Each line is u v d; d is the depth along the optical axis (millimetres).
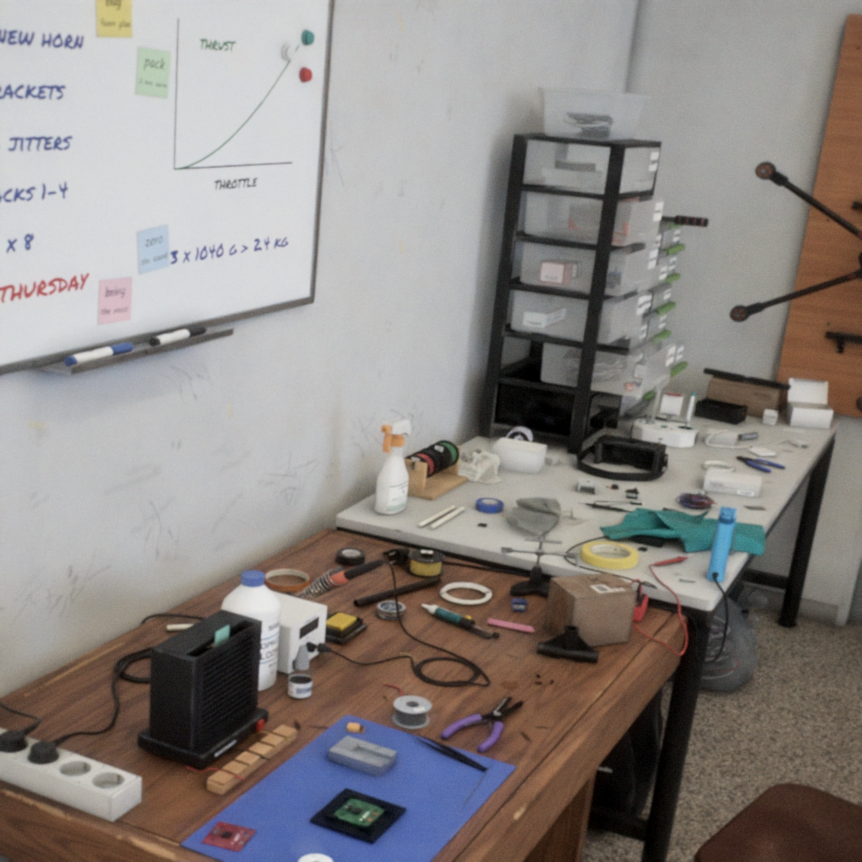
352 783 1737
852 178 3629
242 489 2489
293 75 2279
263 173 2270
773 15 3640
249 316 2333
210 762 1747
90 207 1897
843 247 3690
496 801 1724
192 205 2112
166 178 2036
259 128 2227
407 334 2963
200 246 2158
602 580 2242
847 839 2110
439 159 2893
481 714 1954
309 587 2371
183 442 2276
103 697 1917
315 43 2317
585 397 3182
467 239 3128
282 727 1837
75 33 1786
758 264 3848
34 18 1713
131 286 2022
